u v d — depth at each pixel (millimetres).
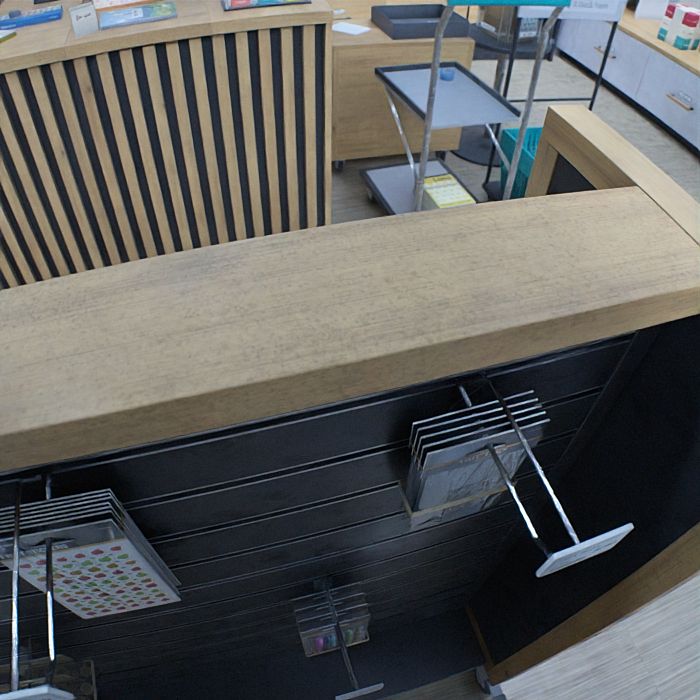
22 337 302
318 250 356
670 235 386
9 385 279
